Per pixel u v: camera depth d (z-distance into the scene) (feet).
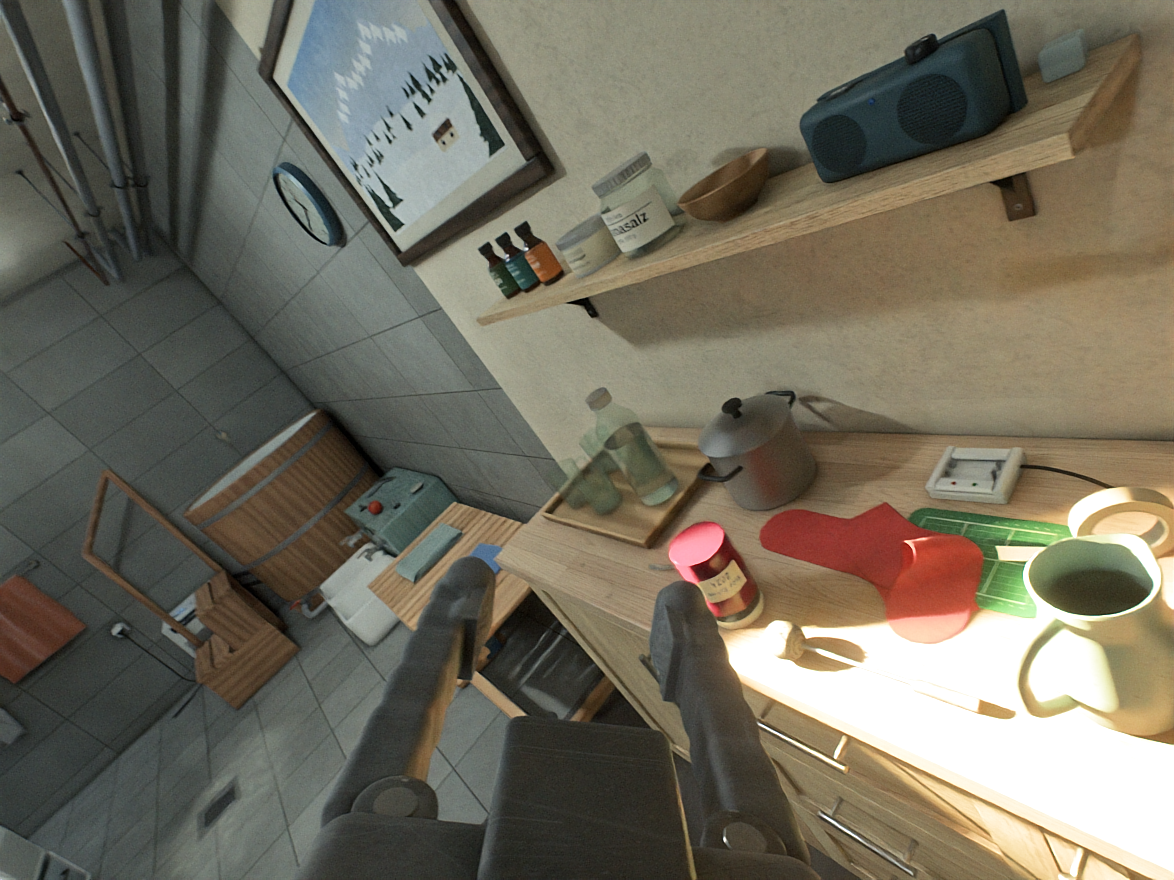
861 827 3.194
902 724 1.990
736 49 2.337
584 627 4.408
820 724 2.557
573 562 3.820
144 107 7.729
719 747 0.541
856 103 1.781
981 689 1.941
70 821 11.746
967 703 1.893
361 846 0.356
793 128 2.399
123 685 13.014
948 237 2.291
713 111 2.576
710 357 3.689
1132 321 2.077
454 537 9.406
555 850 0.290
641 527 3.660
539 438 6.468
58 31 5.959
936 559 2.284
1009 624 2.051
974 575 2.242
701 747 0.580
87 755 12.715
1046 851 1.916
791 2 2.104
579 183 3.414
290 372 13.971
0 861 8.474
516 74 3.171
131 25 6.172
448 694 0.639
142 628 13.166
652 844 0.300
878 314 2.715
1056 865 1.939
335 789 0.447
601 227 3.030
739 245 2.196
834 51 2.119
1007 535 2.305
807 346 3.118
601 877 0.280
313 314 9.140
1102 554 1.617
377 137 4.424
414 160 4.305
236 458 14.049
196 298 13.510
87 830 11.049
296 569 12.824
